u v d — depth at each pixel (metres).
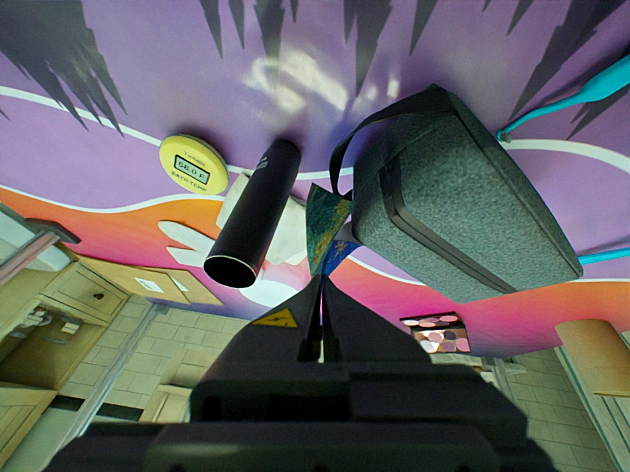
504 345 0.611
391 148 0.159
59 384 0.902
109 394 0.927
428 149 0.124
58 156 0.273
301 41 0.155
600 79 0.137
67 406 0.878
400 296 0.455
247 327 0.060
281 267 0.424
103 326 1.056
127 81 0.192
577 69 0.148
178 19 0.155
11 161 0.291
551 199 0.229
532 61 0.148
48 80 0.201
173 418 0.897
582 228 0.253
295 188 0.263
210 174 0.228
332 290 0.092
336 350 0.055
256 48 0.162
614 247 0.270
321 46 0.156
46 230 0.407
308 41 0.155
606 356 0.385
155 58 0.176
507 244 0.140
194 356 1.051
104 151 0.257
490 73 0.156
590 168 0.199
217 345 1.093
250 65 0.171
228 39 0.160
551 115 0.171
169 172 0.234
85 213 0.366
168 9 0.151
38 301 0.779
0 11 0.165
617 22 0.130
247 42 0.160
